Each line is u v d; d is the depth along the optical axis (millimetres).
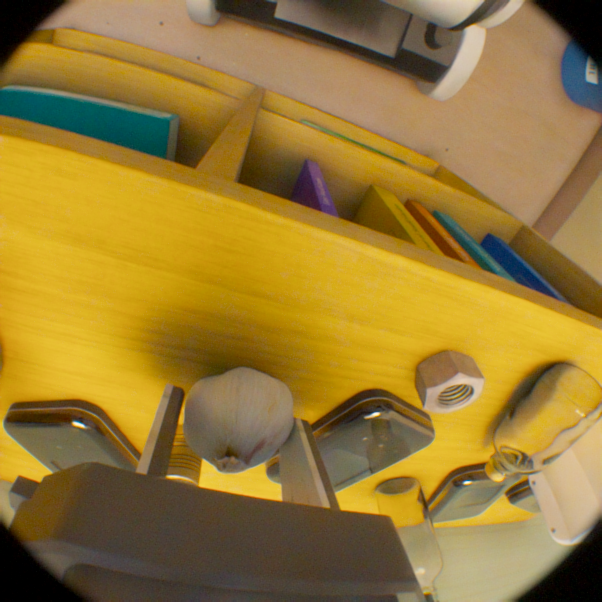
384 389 179
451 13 249
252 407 133
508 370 178
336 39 570
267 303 137
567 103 808
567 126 848
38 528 57
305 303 139
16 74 341
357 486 260
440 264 138
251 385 138
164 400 126
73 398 170
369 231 137
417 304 143
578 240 878
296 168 453
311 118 734
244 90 689
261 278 130
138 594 54
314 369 165
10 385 161
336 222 131
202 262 123
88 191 104
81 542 56
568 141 876
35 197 103
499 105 816
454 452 236
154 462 94
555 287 446
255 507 82
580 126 847
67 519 59
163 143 379
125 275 125
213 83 675
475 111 825
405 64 600
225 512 78
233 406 130
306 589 68
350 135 761
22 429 162
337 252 125
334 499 110
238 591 63
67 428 161
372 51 584
